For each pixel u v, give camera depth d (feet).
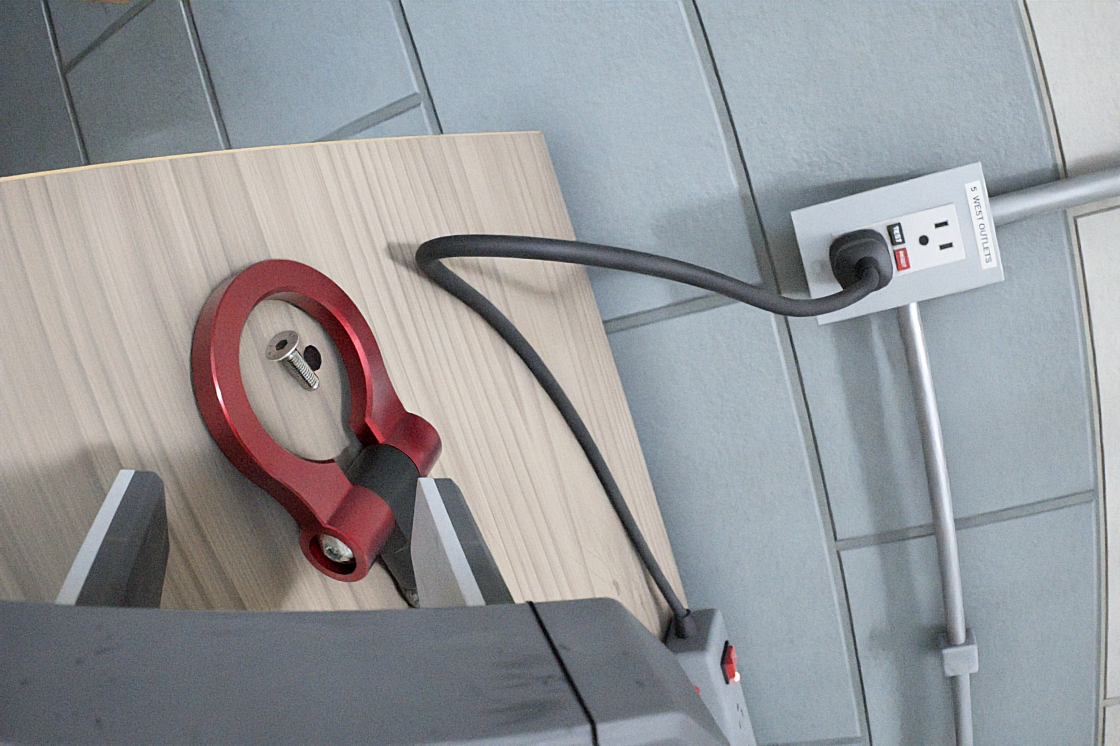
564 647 0.284
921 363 1.417
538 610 0.304
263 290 0.663
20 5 2.109
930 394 1.430
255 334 0.689
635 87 1.545
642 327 1.698
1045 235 1.339
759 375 1.636
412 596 0.764
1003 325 1.419
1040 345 1.401
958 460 1.530
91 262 0.529
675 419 1.735
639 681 0.272
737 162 1.520
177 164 0.633
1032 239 1.351
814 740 1.868
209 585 0.569
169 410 0.575
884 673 1.738
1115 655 1.506
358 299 0.855
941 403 1.511
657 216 1.612
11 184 0.468
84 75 2.078
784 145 1.477
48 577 0.437
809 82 1.422
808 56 1.407
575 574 1.232
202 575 0.565
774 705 1.876
